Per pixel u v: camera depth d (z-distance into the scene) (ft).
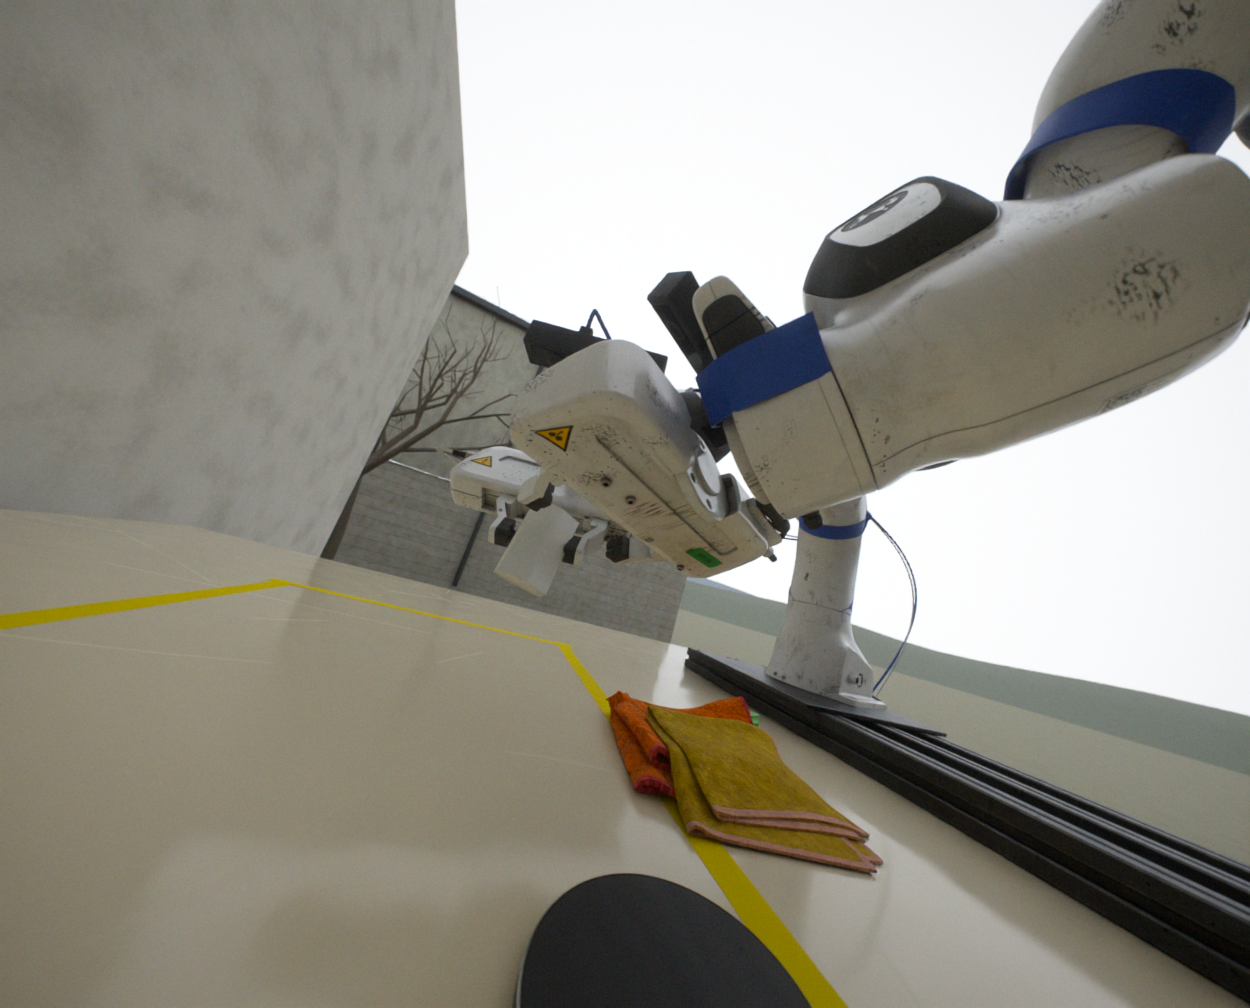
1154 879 0.791
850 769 1.376
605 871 0.549
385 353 5.594
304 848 0.449
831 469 0.551
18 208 1.649
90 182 1.838
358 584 2.216
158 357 2.459
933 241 0.538
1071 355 0.420
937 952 0.578
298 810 0.501
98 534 1.642
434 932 0.396
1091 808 1.307
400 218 4.617
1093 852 0.870
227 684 0.754
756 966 0.444
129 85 1.843
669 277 0.865
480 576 26.243
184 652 0.832
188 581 1.346
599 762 0.876
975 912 0.711
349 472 5.936
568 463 0.655
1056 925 0.746
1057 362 0.426
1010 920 0.718
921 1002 0.481
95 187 1.862
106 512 2.511
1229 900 0.768
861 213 0.725
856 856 0.764
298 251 3.260
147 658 0.765
